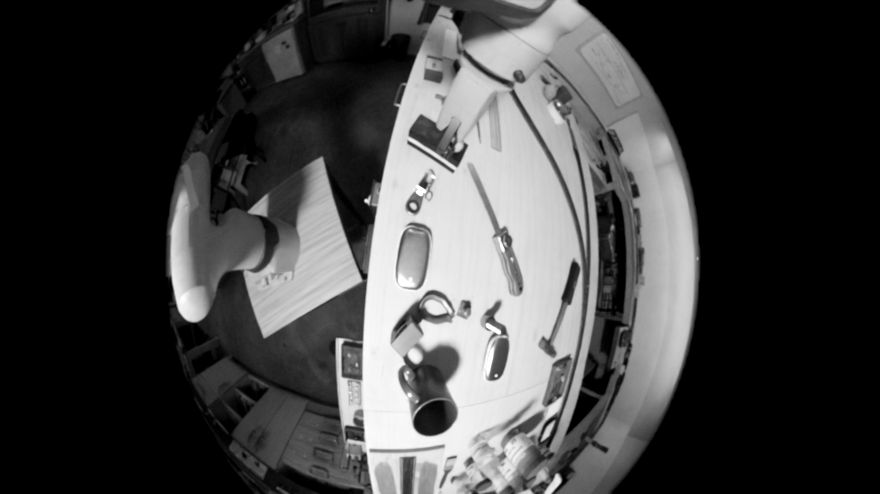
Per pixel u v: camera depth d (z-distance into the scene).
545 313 0.392
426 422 0.234
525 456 0.254
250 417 0.400
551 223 0.408
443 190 0.322
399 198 0.299
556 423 0.405
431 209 0.315
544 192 0.405
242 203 0.895
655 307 0.674
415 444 0.290
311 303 0.381
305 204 0.380
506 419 0.357
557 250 0.412
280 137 1.010
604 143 0.880
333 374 1.139
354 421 0.487
